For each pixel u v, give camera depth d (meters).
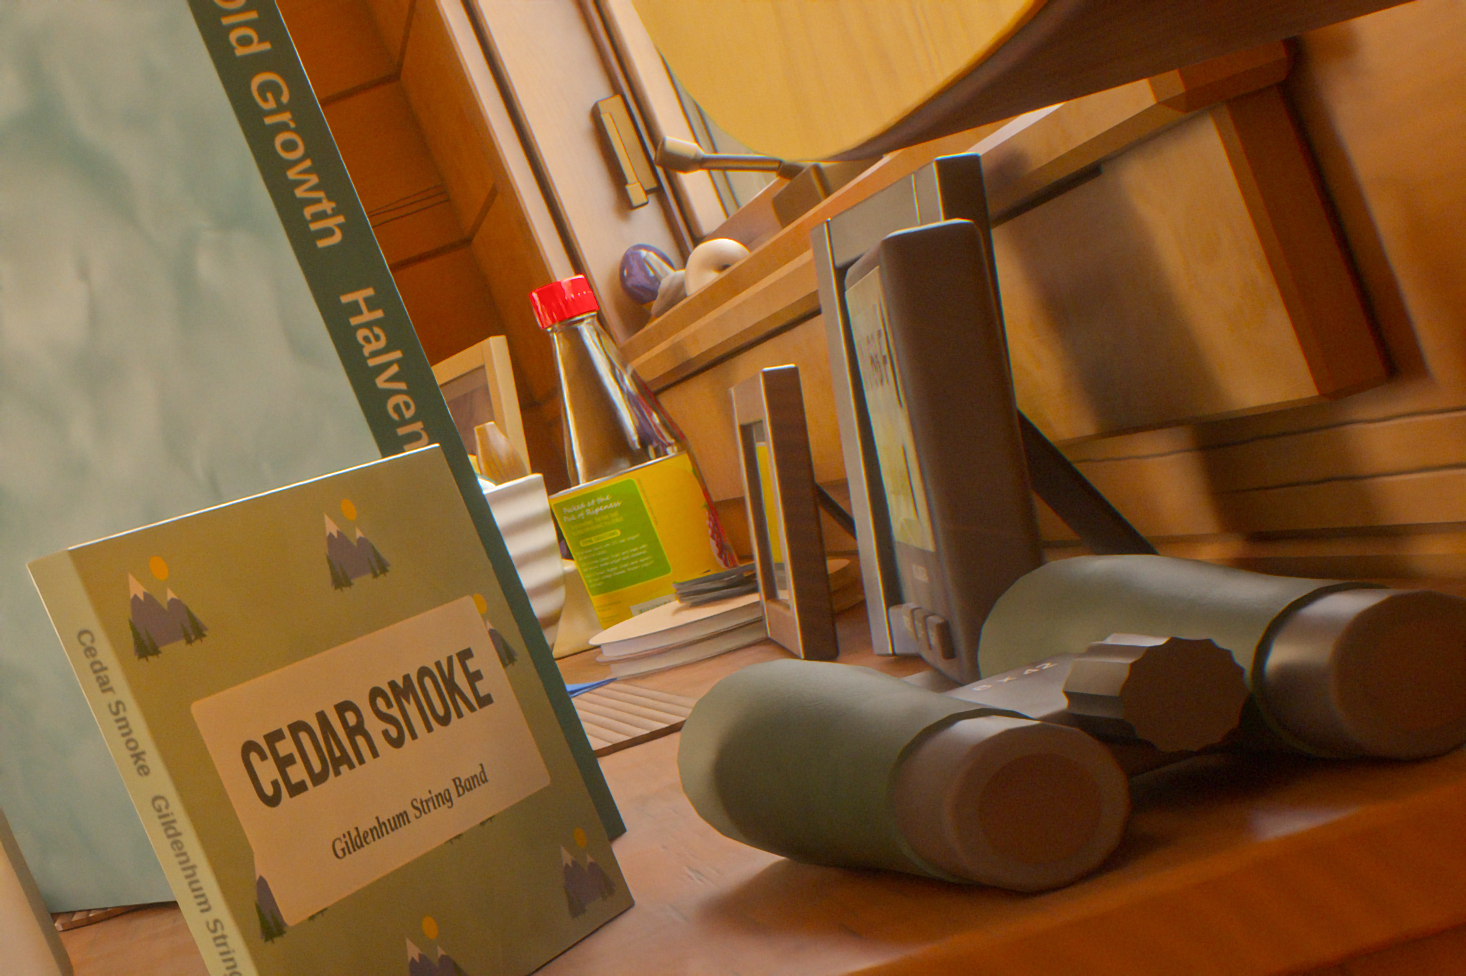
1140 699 0.448
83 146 0.707
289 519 0.503
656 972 0.487
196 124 0.660
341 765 0.494
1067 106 0.686
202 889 0.456
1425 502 0.662
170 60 0.657
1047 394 0.865
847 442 0.872
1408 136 0.589
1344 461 0.700
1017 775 0.436
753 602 1.129
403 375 0.662
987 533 0.610
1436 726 0.442
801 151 0.419
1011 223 0.827
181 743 0.456
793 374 0.935
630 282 1.764
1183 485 0.829
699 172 1.747
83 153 0.709
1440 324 0.613
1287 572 0.775
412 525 0.539
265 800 0.472
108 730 0.455
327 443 0.674
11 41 0.714
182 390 0.720
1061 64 0.332
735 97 0.452
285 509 0.503
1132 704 0.448
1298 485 0.737
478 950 0.514
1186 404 0.745
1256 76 0.623
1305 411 0.711
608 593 1.329
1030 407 0.889
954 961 0.431
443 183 2.391
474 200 2.228
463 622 0.545
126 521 0.777
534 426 2.426
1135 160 0.699
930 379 0.606
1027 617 0.544
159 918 0.851
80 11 0.680
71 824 0.900
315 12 2.381
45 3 0.692
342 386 0.658
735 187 1.740
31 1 0.697
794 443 0.939
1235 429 0.766
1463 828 0.424
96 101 0.693
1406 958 0.437
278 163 0.649
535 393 2.391
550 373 2.227
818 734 0.494
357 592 0.515
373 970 0.484
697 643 1.144
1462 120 0.563
